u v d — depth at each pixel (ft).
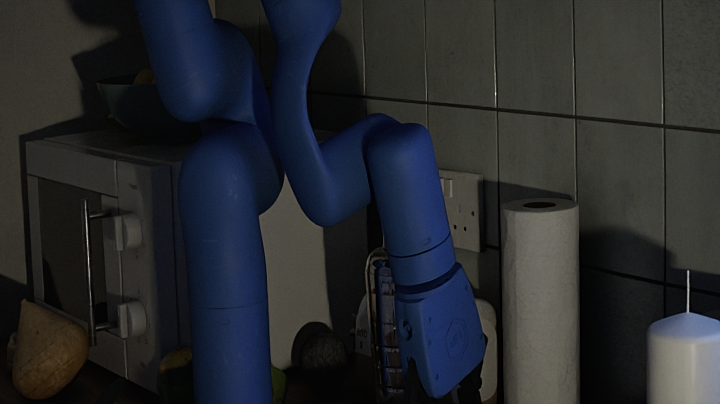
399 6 6.669
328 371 6.220
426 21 6.506
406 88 6.683
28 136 7.504
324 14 5.141
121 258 6.375
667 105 5.314
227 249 5.211
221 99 5.292
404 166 4.956
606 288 5.685
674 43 5.253
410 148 4.955
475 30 6.221
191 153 5.211
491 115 6.186
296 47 5.116
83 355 6.369
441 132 6.491
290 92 5.080
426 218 5.014
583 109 5.703
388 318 5.441
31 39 7.472
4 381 6.700
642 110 5.428
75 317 6.899
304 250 6.537
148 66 7.909
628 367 5.618
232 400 5.281
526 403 5.602
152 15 5.197
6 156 7.436
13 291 7.516
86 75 7.684
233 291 5.237
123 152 6.526
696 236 5.253
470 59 6.269
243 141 5.282
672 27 5.254
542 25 5.859
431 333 5.092
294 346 6.543
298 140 5.064
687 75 5.214
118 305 6.193
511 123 6.081
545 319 5.541
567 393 5.606
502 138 6.140
